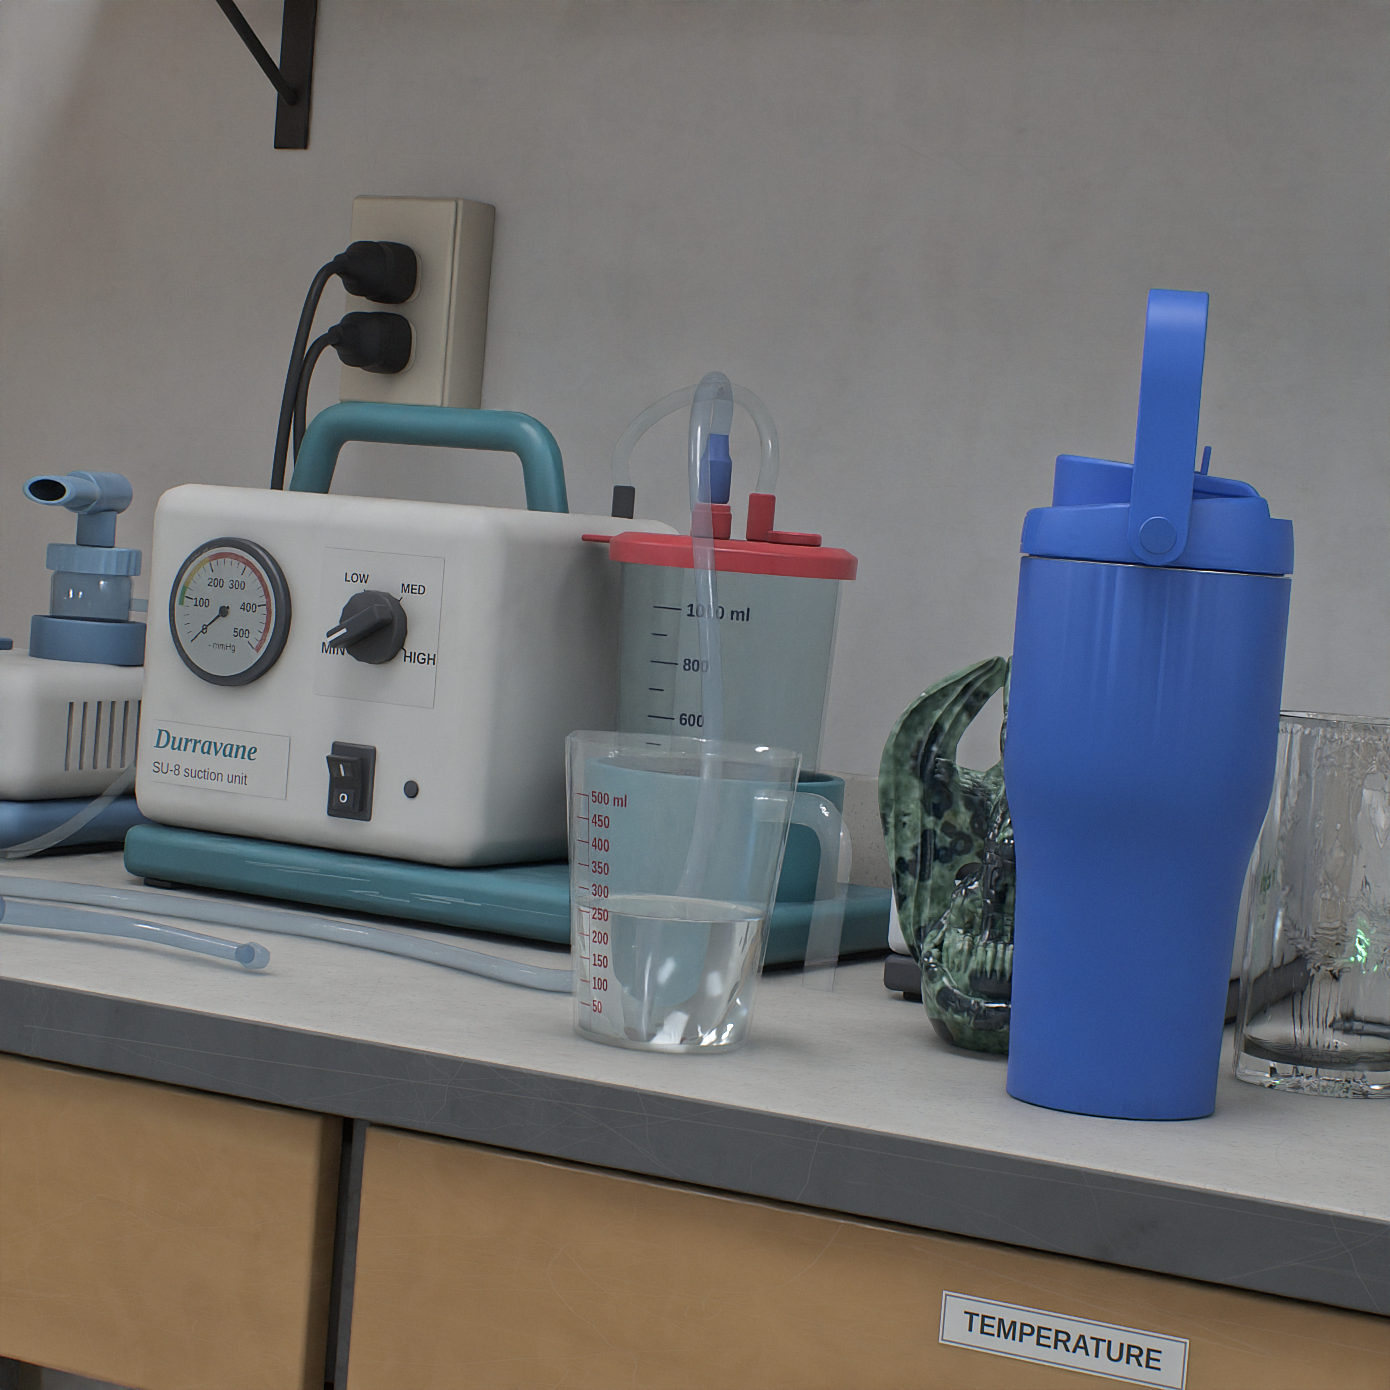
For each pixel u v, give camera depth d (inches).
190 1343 52.43
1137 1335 44.68
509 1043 50.90
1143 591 47.63
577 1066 49.30
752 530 64.53
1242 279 67.31
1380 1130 49.27
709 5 73.25
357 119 77.83
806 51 72.09
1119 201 68.60
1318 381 66.55
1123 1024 48.31
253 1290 51.83
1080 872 48.34
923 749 54.48
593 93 74.71
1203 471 48.95
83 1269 53.47
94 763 71.05
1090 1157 45.25
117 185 81.29
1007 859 52.85
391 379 75.46
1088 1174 44.64
